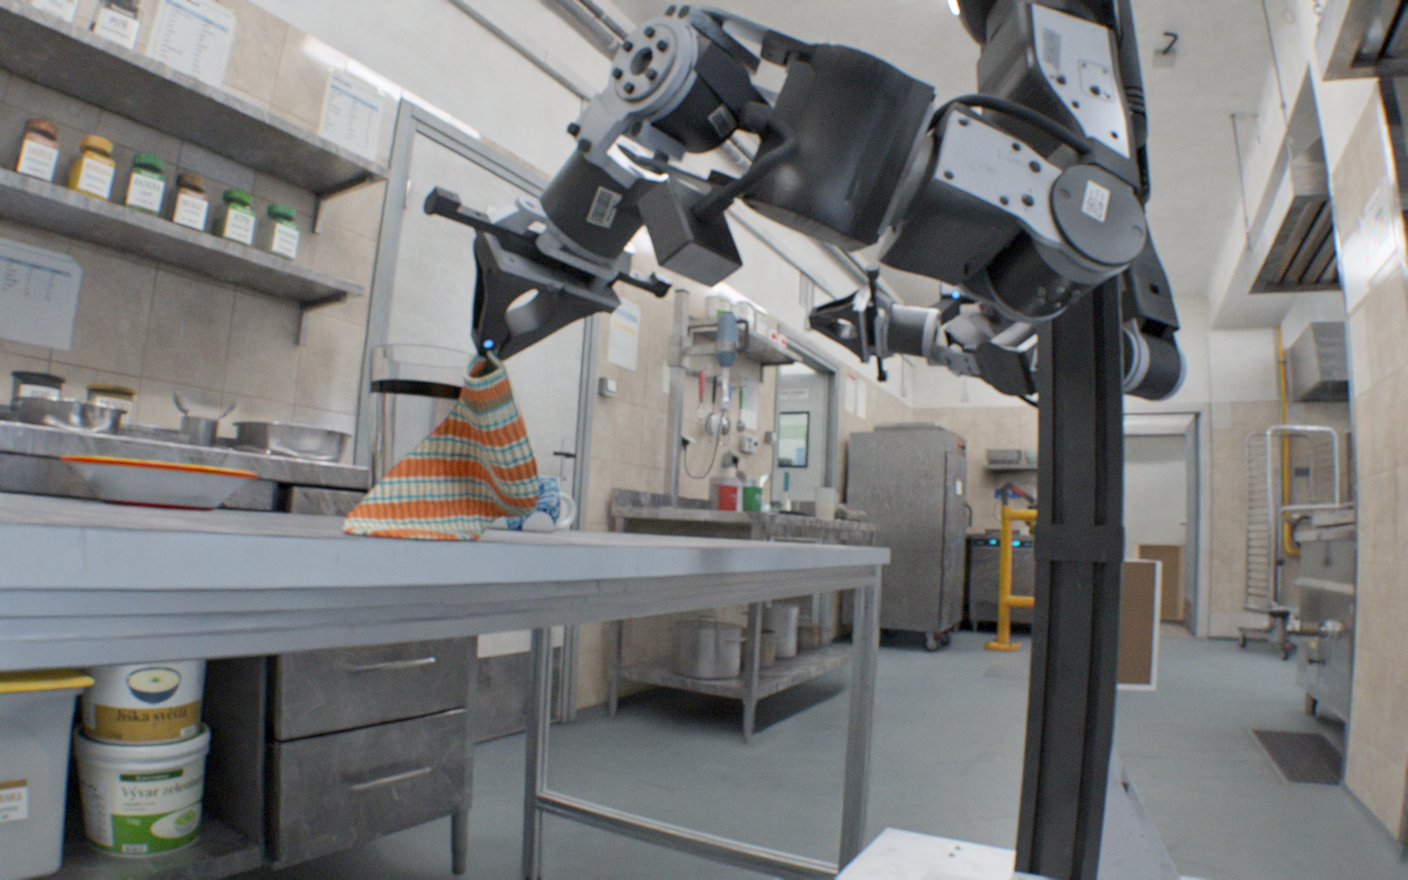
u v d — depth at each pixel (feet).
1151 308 2.031
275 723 4.112
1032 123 1.189
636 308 11.313
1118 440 1.682
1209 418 20.843
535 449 9.437
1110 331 1.713
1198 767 8.126
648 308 11.595
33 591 0.870
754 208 1.313
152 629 1.038
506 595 1.688
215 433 5.474
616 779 7.666
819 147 1.203
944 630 18.786
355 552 1.306
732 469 13.983
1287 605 19.257
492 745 8.530
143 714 3.530
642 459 11.460
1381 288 6.163
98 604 0.948
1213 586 20.221
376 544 1.347
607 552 1.964
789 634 12.150
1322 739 9.015
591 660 10.361
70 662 0.908
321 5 6.583
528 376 9.322
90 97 4.762
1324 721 9.977
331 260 6.870
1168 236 17.327
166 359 5.533
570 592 1.885
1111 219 1.183
